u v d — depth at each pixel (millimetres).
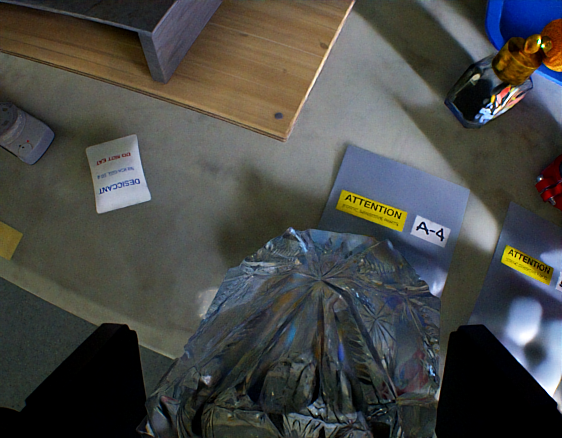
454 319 324
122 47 351
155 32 281
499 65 306
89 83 354
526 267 336
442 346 319
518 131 368
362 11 389
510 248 339
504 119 370
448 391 96
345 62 372
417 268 312
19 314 1011
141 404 101
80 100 350
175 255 324
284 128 340
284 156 347
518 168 359
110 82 350
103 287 315
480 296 328
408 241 336
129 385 94
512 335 305
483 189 352
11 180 330
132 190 324
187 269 322
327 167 347
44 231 322
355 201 340
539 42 271
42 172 333
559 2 417
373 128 358
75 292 313
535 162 362
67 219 325
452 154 357
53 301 310
